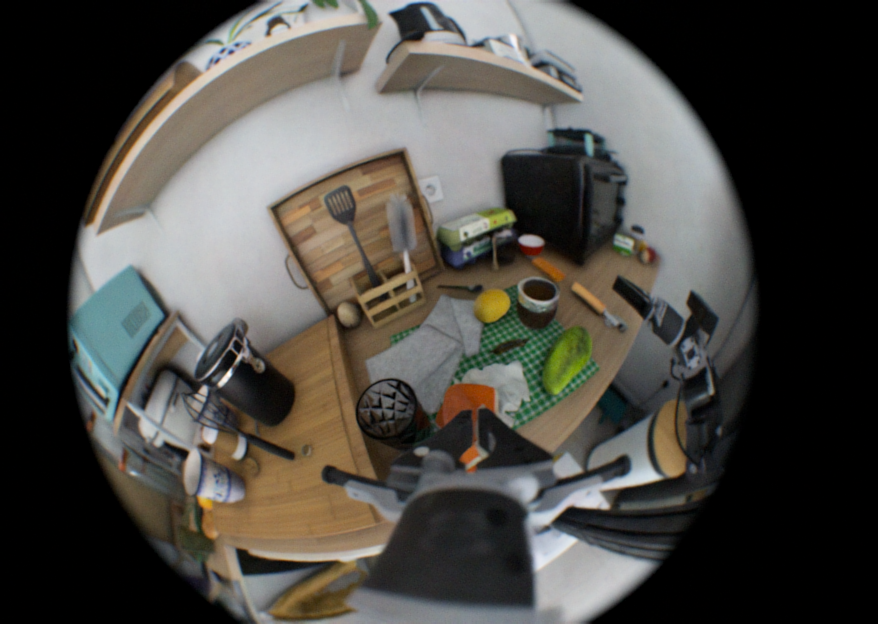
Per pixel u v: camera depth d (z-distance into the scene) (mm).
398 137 409
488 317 397
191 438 294
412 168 441
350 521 167
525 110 433
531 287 376
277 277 488
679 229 209
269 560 272
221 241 347
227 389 219
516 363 310
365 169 427
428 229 557
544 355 326
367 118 345
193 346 417
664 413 235
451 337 404
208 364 192
